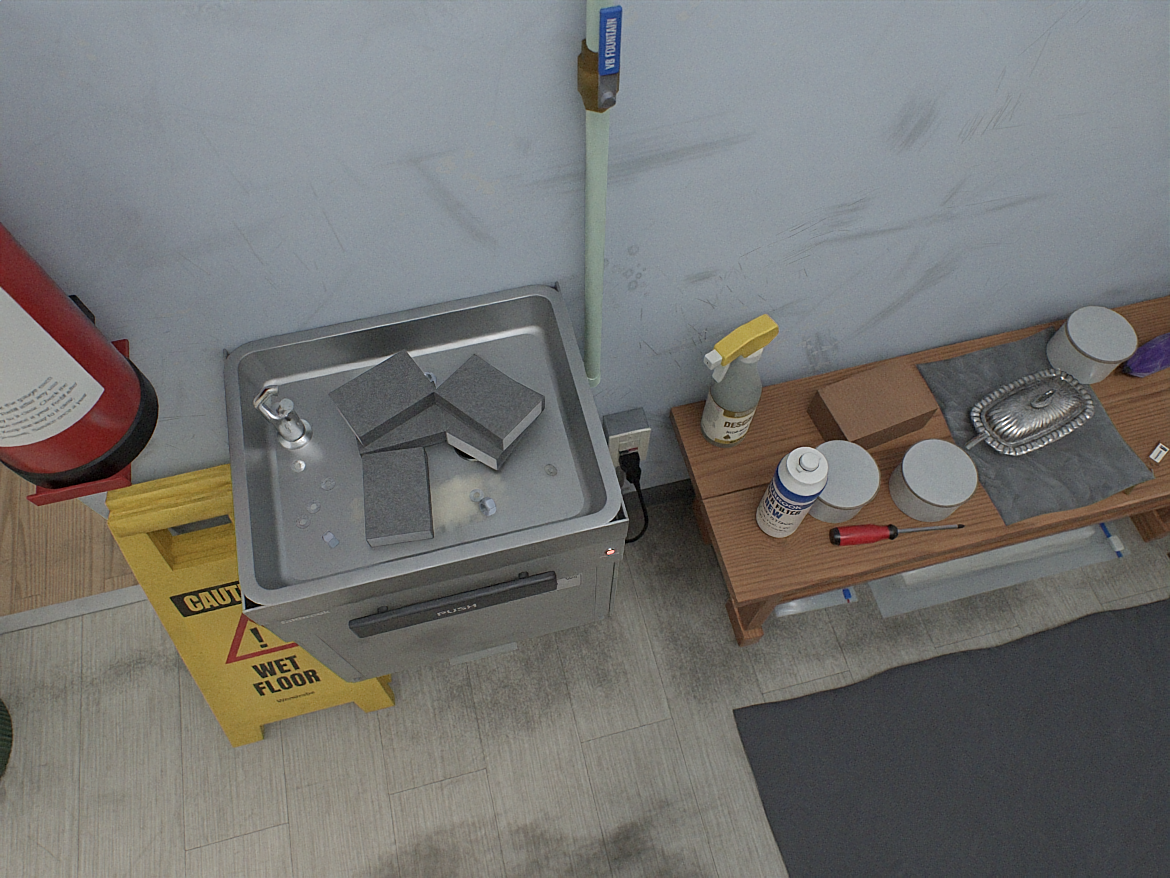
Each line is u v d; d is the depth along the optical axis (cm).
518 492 94.5
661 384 133.0
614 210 94.2
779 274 113.9
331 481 94.8
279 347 97.6
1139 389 140.6
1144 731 158.8
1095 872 148.2
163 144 72.4
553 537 87.2
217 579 126.0
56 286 73.3
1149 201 121.6
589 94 73.5
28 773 155.0
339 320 99.0
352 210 84.4
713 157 90.7
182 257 84.2
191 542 124.4
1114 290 144.4
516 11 69.7
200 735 158.0
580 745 157.5
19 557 173.4
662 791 154.1
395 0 66.3
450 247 92.7
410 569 85.5
